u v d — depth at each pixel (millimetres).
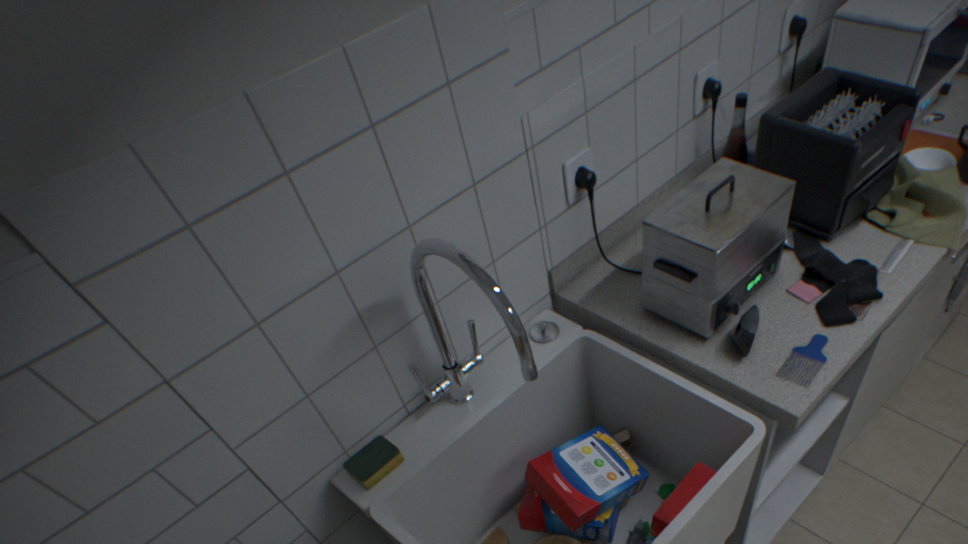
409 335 1107
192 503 962
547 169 1142
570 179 1188
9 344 695
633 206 1396
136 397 818
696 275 1109
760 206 1100
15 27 588
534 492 1330
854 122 1272
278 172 798
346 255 930
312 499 1142
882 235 1351
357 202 899
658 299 1222
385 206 936
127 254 726
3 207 634
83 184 667
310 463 1093
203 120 713
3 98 603
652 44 1175
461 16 872
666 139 1357
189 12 665
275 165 792
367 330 1033
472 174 1023
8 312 680
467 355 1250
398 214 959
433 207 1000
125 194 696
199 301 809
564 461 1255
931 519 1985
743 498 1267
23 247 664
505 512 1423
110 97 653
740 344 1148
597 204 1300
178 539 978
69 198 665
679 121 1358
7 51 591
